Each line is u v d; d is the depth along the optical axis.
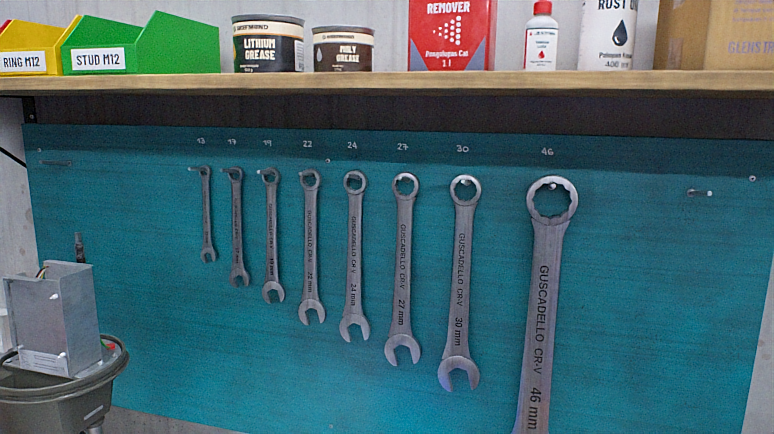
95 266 0.967
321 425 0.898
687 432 0.731
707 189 0.664
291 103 0.839
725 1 0.473
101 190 0.928
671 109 0.693
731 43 0.479
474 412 0.814
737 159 0.648
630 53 0.597
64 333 0.679
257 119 0.861
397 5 0.764
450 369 0.779
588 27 0.603
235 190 0.839
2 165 1.035
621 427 0.755
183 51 0.737
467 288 0.755
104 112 0.942
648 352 0.724
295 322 0.871
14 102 0.995
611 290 0.722
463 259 0.749
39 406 0.652
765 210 0.651
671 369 0.720
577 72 0.497
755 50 0.476
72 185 0.944
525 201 0.730
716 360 0.702
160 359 0.968
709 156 0.656
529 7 0.716
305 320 0.837
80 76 0.654
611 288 0.721
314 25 0.804
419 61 0.645
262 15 0.659
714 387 0.709
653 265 0.700
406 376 0.834
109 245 0.948
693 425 0.727
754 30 0.473
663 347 0.717
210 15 0.848
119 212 0.927
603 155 0.691
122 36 0.778
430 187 0.763
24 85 0.681
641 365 0.730
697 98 0.682
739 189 0.654
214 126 0.845
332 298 0.843
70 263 0.729
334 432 0.893
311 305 0.830
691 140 0.658
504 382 0.791
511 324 0.770
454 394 0.818
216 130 0.841
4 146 1.023
